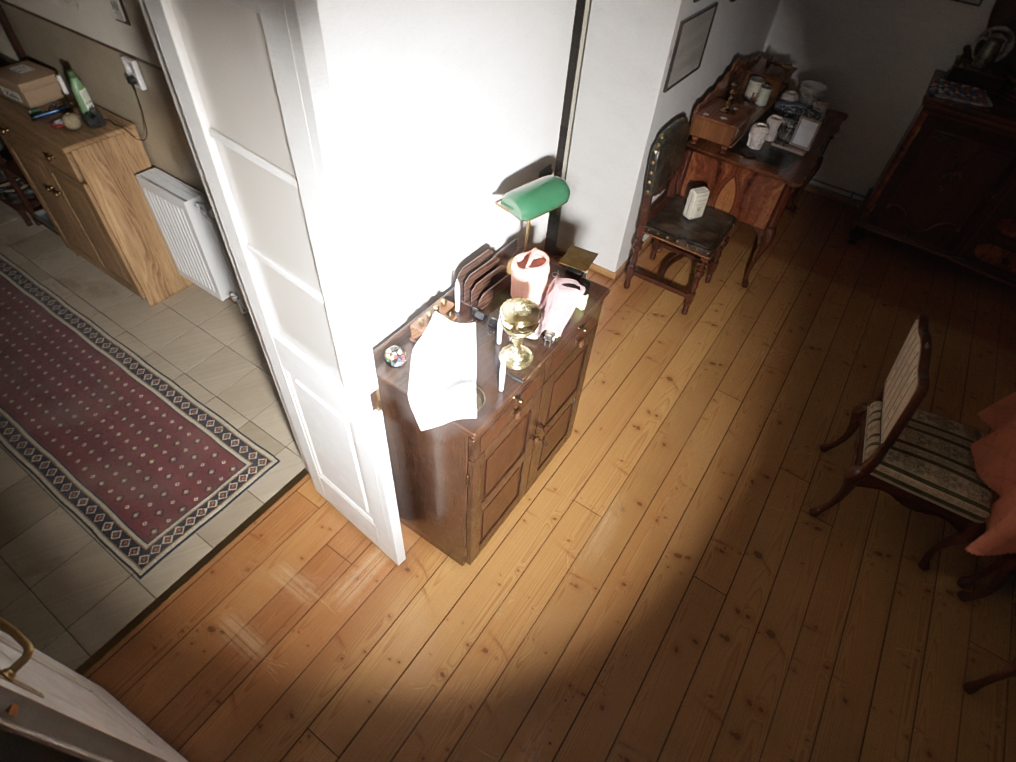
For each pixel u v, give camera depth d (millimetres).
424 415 1644
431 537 2292
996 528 2048
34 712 1041
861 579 2378
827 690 2083
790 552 2442
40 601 2106
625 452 2744
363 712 1933
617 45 2804
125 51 2399
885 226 3913
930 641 2219
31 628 2039
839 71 4062
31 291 3220
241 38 1010
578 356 2168
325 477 2291
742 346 3313
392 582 2243
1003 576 2150
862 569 2409
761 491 2642
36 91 2720
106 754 1270
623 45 2788
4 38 2913
